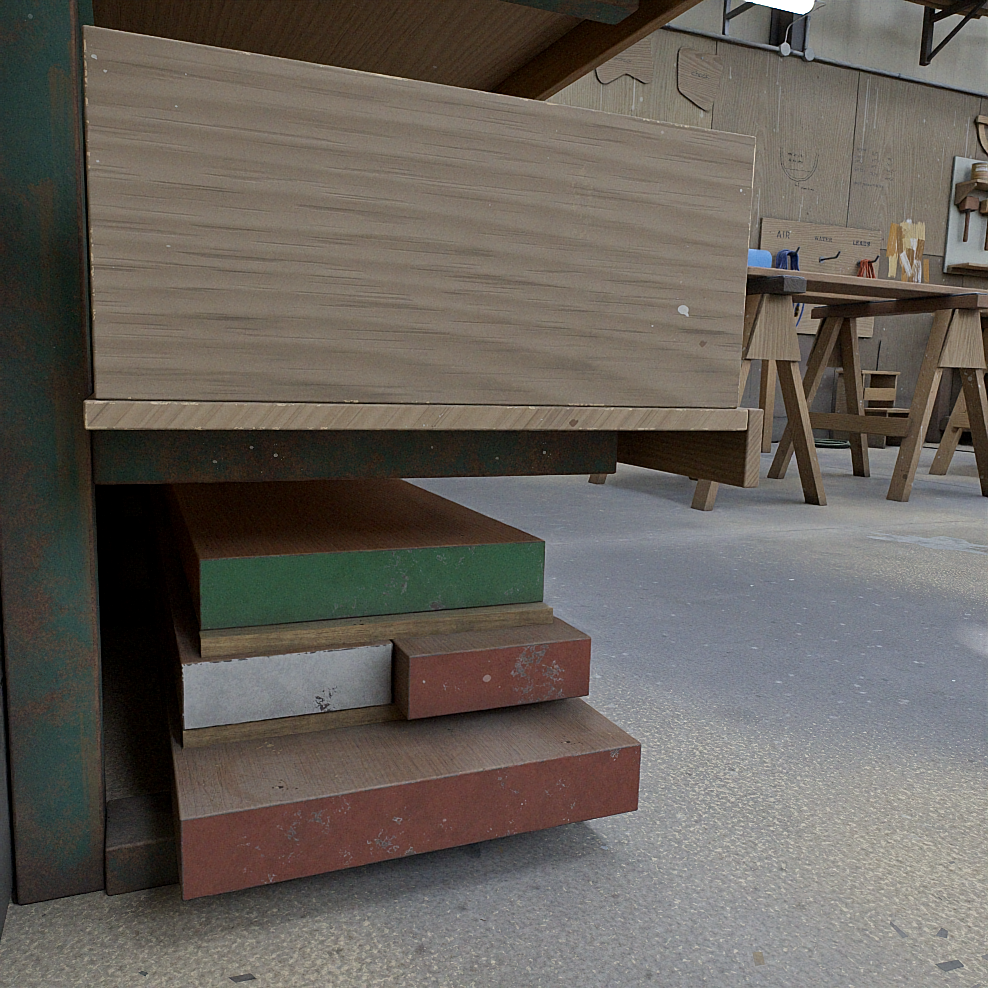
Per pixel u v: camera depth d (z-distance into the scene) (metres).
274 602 0.713
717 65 5.103
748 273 2.616
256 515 0.893
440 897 0.656
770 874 0.699
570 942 0.608
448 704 0.713
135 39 0.468
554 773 0.677
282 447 0.667
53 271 0.581
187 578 0.833
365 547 0.747
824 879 0.694
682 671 1.179
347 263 0.528
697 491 2.680
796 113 5.383
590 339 0.600
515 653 0.731
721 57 5.120
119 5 0.875
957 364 2.997
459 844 0.653
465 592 0.779
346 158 0.519
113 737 0.920
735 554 1.986
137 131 0.474
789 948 0.608
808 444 2.782
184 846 0.571
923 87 5.748
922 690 1.132
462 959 0.587
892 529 2.394
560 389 0.597
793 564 1.895
